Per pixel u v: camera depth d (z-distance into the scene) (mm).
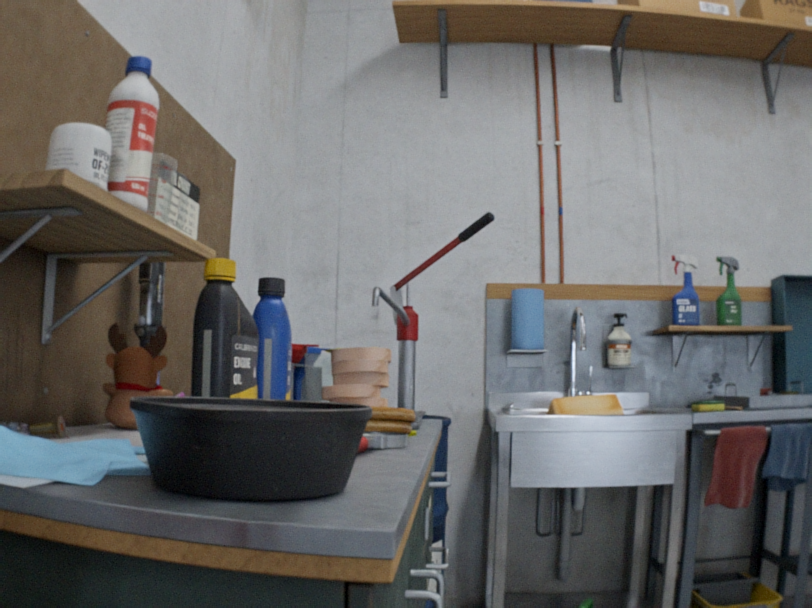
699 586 2028
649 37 2416
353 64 2662
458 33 2520
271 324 929
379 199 2586
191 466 504
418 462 812
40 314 934
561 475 1908
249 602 450
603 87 2548
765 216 2424
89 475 556
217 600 452
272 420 500
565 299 2453
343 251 2577
